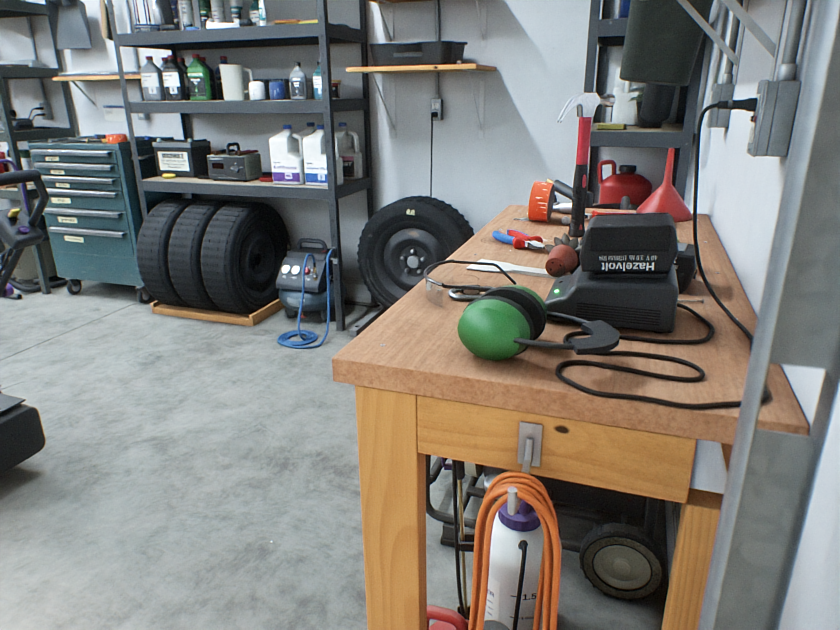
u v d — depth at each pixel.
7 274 1.893
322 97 2.813
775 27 1.044
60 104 3.948
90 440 2.222
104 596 1.530
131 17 3.559
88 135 3.952
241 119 3.531
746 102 0.867
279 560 1.639
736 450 0.493
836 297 0.444
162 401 2.496
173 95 3.171
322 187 2.990
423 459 0.847
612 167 2.758
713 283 1.091
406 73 3.118
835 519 0.542
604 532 1.456
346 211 3.494
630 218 0.898
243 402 2.479
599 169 2.772
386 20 3.066
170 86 3.160
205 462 2.079
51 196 3.590
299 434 2.241
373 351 0.827
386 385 0.793
